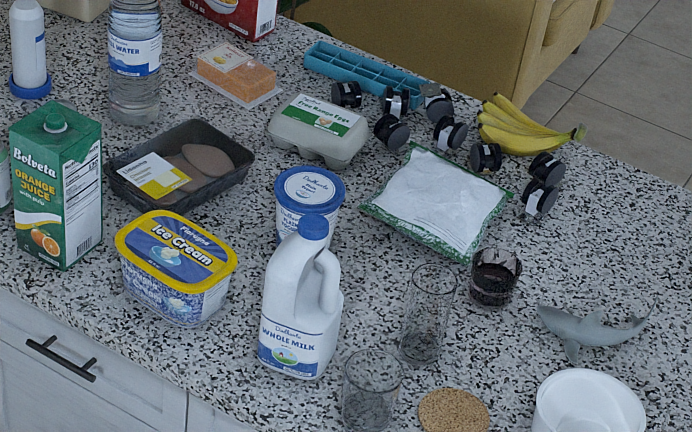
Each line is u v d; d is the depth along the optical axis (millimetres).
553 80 4138
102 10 2449
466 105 2357
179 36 2422
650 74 4232
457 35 3604
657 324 1965
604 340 1890
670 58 4323
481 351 1877
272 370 1802
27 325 2001
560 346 1904
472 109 2349
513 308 1955
